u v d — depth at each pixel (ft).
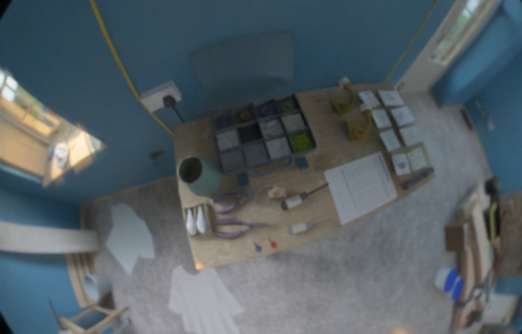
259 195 1.991
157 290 3.745
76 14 0.398
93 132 1.805
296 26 1.507
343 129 2.222
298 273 3.988
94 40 0.761
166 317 3.466
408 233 4.127
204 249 1.813
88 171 2.626
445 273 3.091
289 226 1.830
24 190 1.413
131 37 0.995
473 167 4.665
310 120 2.260
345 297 3.702
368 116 1.766
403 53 1.951
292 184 2.022
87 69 0.964
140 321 3.287
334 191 1.986
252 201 1.973
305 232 1.864
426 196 4.432
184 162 1.792
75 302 2.000
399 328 3.053
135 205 4.499
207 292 3.801
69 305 1.660
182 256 4.109
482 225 2.793
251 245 1.831
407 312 3.239
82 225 4.034
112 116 1.772
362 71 2.479
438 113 5.476
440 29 2.173
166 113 2.252
